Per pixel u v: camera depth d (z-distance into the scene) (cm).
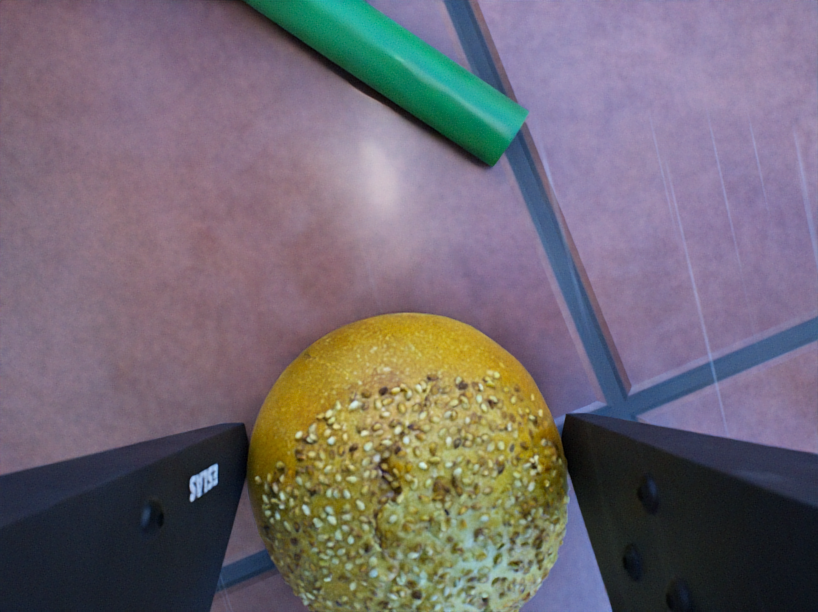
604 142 14.4
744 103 14.4
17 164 14.3
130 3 14.0
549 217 14.6
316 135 14.3
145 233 14.5
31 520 5.9
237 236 14.5
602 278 14.8
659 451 8.7
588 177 14.5
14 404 14.8
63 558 6.4
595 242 14.7
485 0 14.1
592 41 14.2
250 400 14.9
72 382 14.8
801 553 5.6
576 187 14.5
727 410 15.1
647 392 15.0
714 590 7.2
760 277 14.8
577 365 14.9
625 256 14.7
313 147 14.4
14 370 14.7
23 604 5.7
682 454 8.2
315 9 12.6
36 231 14.4
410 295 14.7
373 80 13.2
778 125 14.5
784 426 15.2
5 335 14.7
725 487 6.9
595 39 14.2
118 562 7.6
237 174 14.4
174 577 9.4
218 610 15.4
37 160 14.3
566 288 14.8
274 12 13.0
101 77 14.1
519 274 14.7
